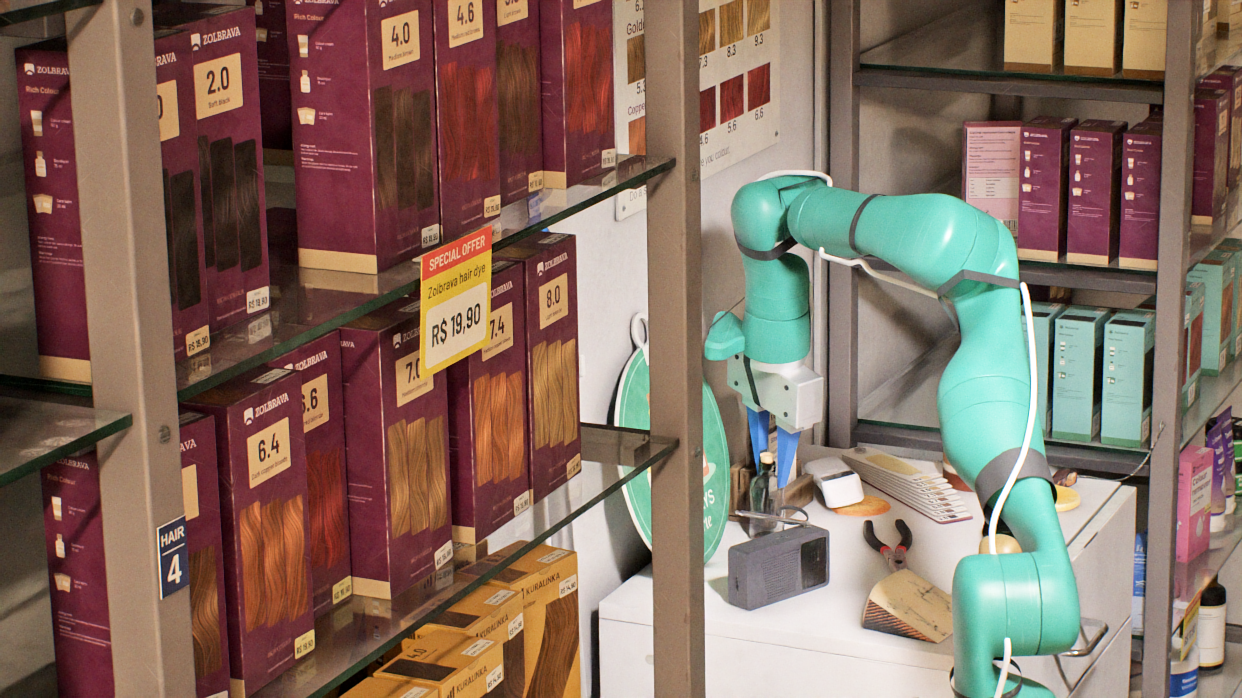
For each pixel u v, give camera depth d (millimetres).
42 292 1342
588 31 1766
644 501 2901
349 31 1514
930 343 3883
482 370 1685
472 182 1646
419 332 1607
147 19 1262
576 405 1819
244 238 1447
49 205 1326
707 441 3056
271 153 1846
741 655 2840
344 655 1933
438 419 1639
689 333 1890
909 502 3186
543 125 1754
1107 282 3294
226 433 1428
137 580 1319
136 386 1289
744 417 3285
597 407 2893
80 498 1370
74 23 1251
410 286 1530
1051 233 3351
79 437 1298
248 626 1464
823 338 3475
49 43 1322
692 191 1870
